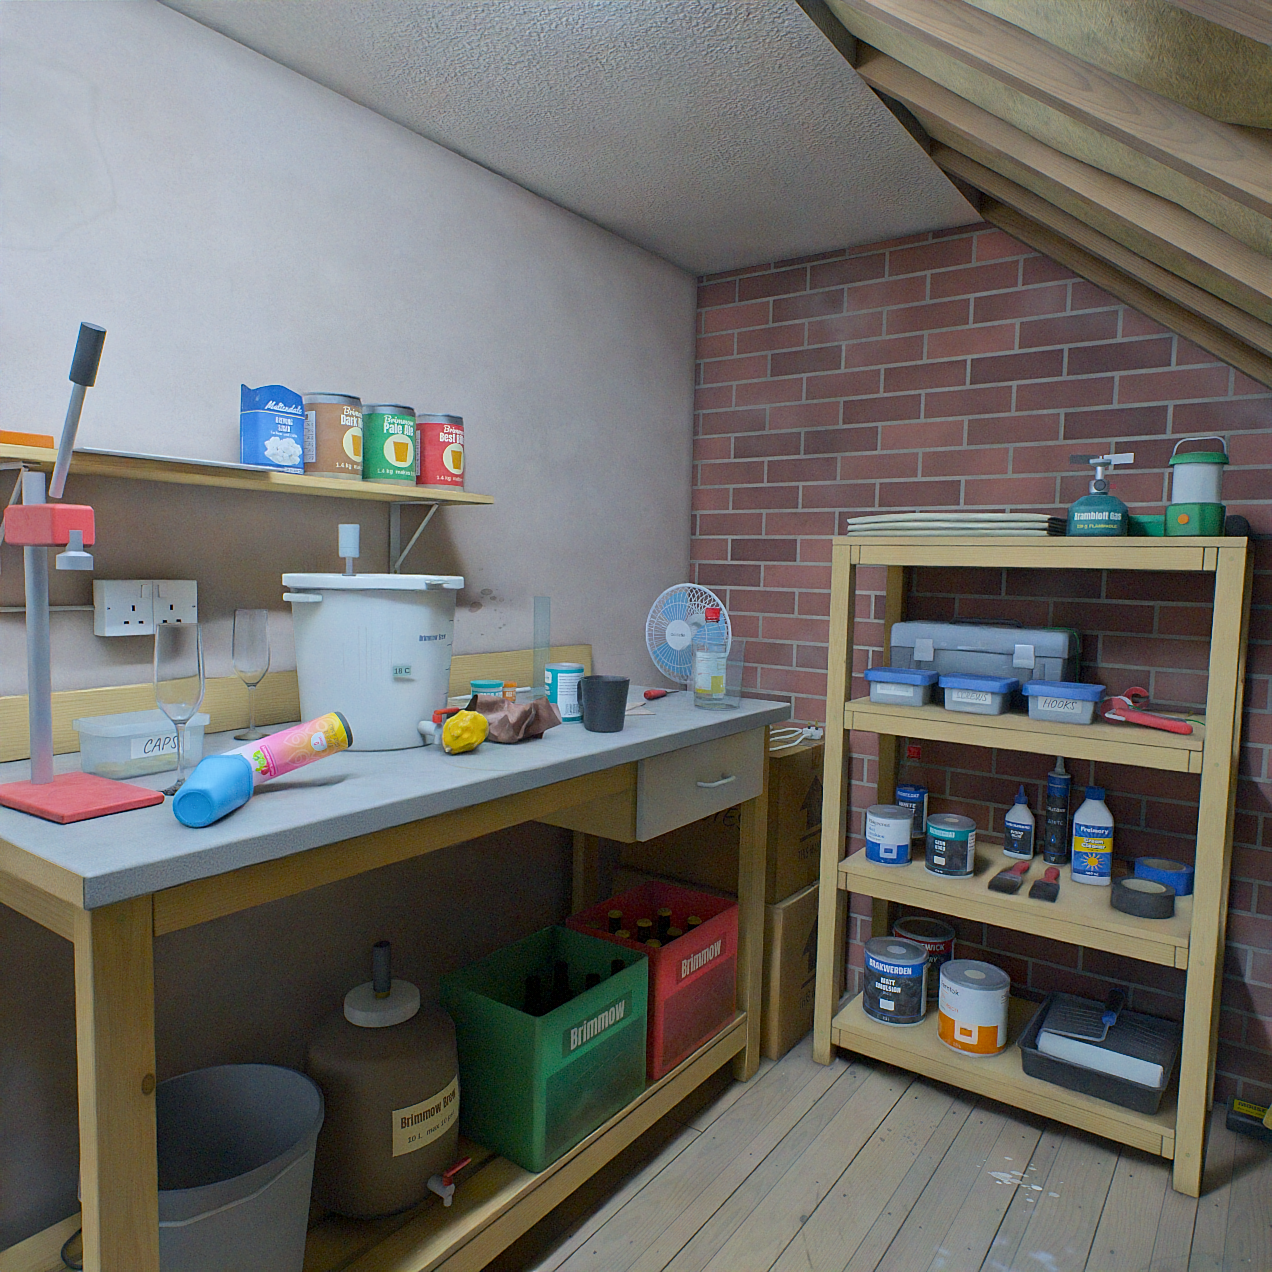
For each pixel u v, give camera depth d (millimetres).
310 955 1788
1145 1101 1816
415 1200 1408
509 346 2123
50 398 1356
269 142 1610
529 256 2157
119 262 1421
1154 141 998
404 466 1723
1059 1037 1995
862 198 2142
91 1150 938
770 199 2160
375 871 1904
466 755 1442
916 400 2386
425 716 1494
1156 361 2067
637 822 1675
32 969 1386
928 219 2260
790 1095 2070
